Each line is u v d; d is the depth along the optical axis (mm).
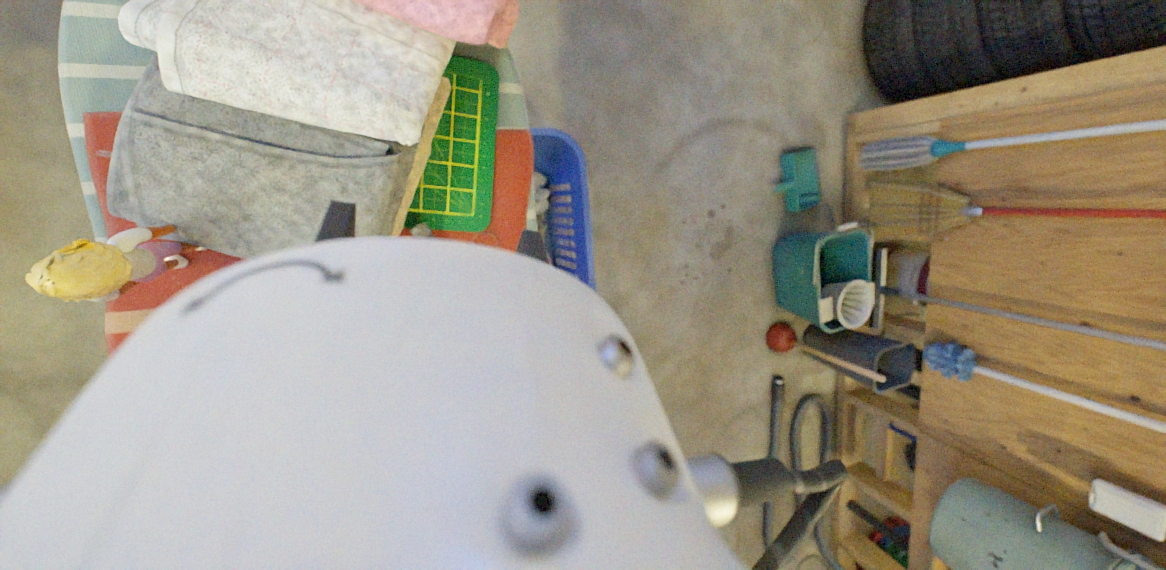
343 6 322
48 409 967
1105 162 1096
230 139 297
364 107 300
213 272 357
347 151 329
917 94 1759
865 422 2105
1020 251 1279
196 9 273
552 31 1283
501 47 412
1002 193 1306
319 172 320
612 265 1462
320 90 290
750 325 1736
